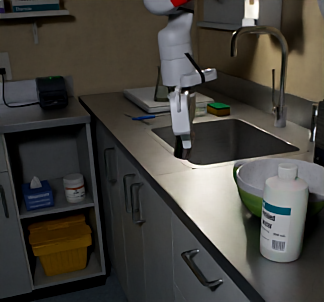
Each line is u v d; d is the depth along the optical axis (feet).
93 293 7.259
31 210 6.396
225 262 2.615
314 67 4.751
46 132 7.182
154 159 4.207
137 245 5.220
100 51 7.005
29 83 6.802
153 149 4.485
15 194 6.222
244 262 2.546
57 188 7.129
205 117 5.610
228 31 6.412
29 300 7.086
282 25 5.152
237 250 2.669
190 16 2.860
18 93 6.804
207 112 5.850
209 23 6.583
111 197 6.301
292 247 2.487
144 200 4.528
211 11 6.717
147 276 5.007
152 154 4.343
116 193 5.893
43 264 6.898
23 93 6.830
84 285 7.332
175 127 2.875
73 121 5.873
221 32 6.621
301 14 4.785
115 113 5.949
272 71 5.072
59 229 7.107
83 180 6.638
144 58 7.293
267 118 5.491
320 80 4.698
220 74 6.843
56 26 6.631
